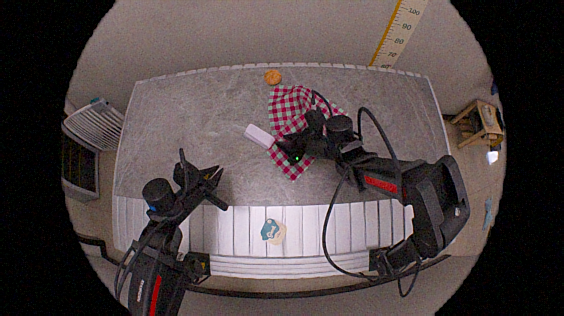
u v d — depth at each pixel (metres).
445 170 0.228
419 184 0.204
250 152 0.644
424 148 0.642
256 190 0.609
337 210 0.589
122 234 0.554
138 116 0.694
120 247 0.543
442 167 0.226
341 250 0.552
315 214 0.587
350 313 0.738
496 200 1.207
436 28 0.595
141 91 0.731
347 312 0.757
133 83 0.922
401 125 0.669
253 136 0.609
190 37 0.714
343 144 0.441
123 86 0.921
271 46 0.824
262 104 0.694
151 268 0.262
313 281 1.164
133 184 0.612
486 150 1.407
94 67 0.664
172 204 0.351
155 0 0.475
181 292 0.336
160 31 0.638
